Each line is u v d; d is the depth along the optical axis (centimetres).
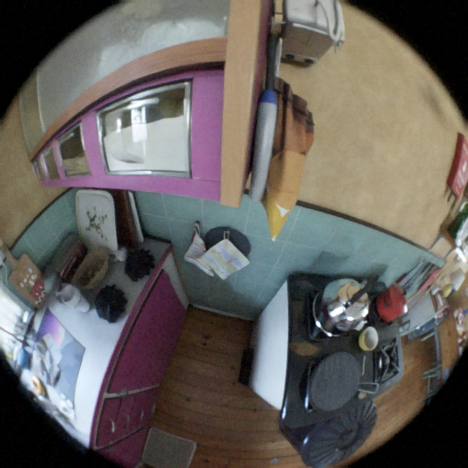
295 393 23.6
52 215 34.7
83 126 10.1
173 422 39.8
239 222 49.8
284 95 12.3
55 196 34.8
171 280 74.6
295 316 43.4
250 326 110.7
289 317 44.1
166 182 14.9
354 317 28.5
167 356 71.0
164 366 65.9
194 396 62.0
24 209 17.0
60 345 17.5
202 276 79.0
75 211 49.6
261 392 40.6
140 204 53.5
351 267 52.3
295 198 18.3
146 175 14.8
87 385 13.0
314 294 47.7
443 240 23.4
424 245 32.2
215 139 11.2
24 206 16.8
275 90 12.1
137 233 59.4
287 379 27.9
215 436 34.6
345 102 19.2
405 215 30.3
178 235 60.7
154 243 63.3
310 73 17.2
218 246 54.4
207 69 6.8
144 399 36.3
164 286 63.9
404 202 28.0
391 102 12.0
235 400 62.5
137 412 26.0
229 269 63.6
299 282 53.8
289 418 17.0
